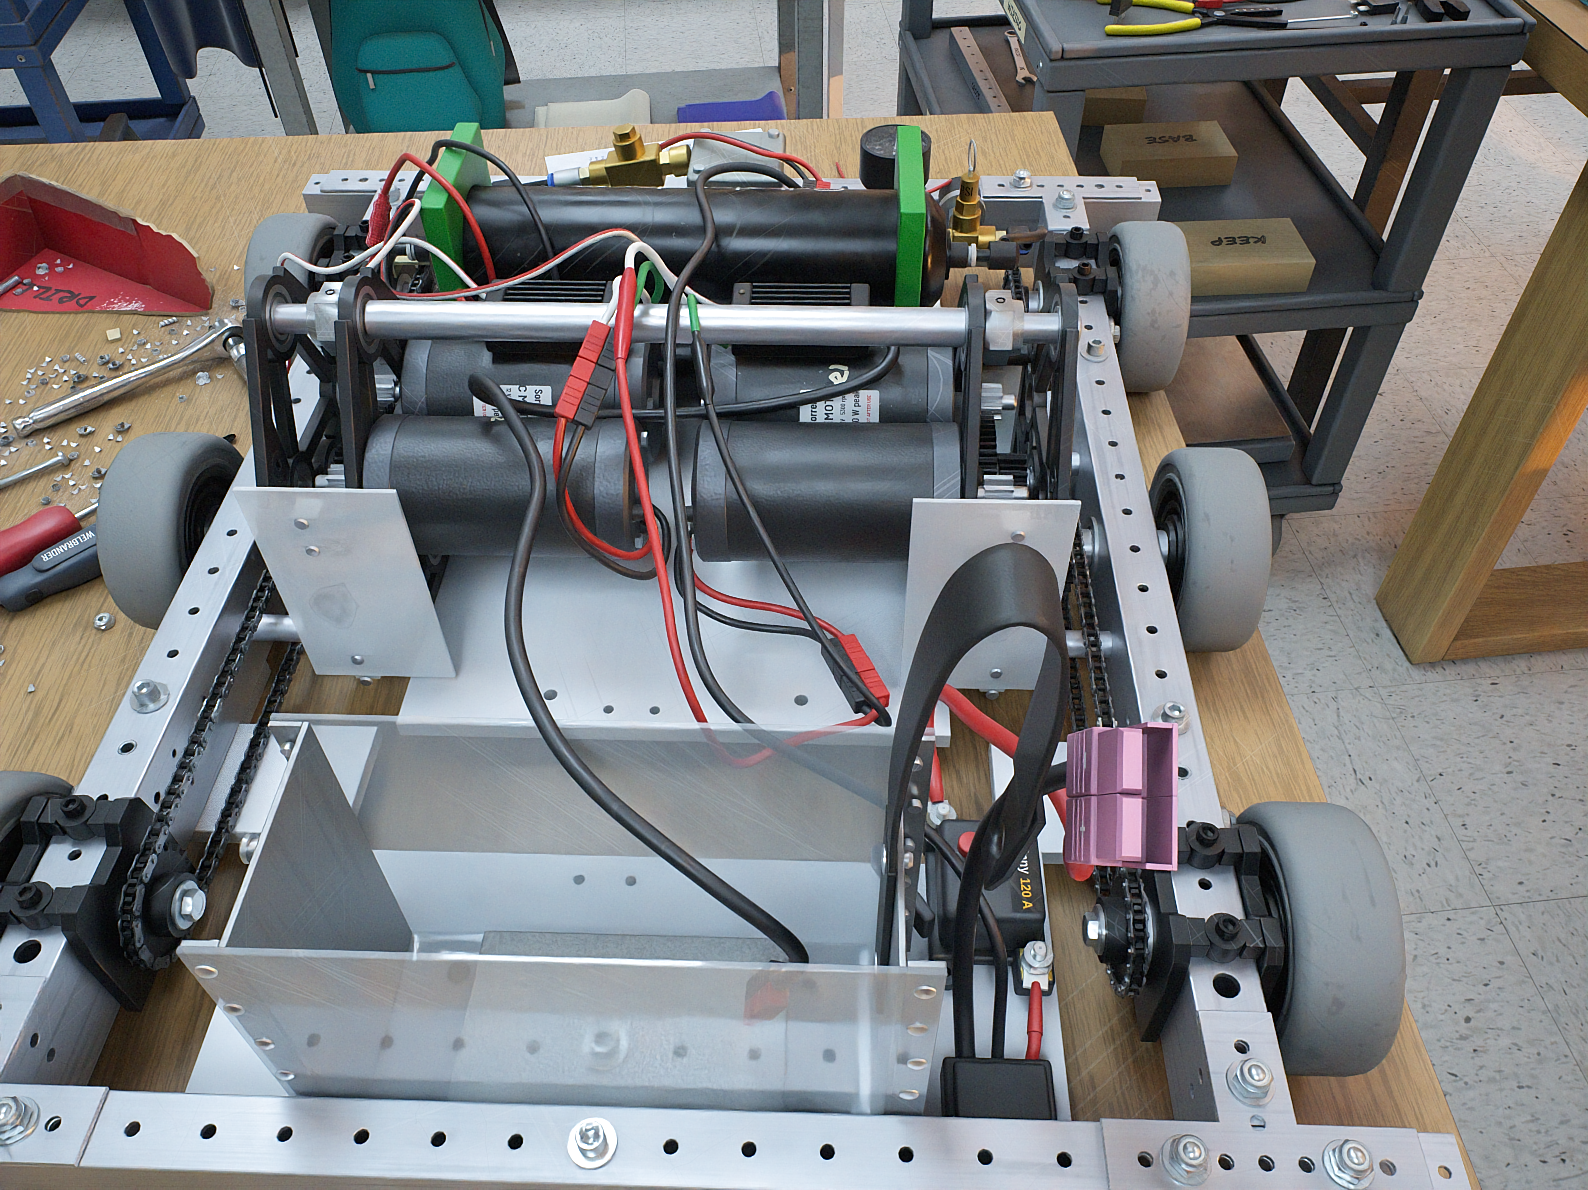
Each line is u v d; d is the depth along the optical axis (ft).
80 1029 1.532
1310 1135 1.325
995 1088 1.464
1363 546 5.678
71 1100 1.363
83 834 1.585
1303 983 1.426
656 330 1.736
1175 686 1.749
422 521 1.770
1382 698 5.087
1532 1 3.857
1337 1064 1.467
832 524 1.749
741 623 1.840
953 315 1.722
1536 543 5.680
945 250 2.037
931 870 1.720
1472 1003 4.206
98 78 9.034
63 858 1.579
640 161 2.340
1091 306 2.374
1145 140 4.976
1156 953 1.517
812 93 6.491
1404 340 6.734
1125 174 4.915
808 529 1.755
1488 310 6.914
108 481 1.953
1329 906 1.432
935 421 1.884
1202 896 1.527
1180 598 1.957
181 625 1.845
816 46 6.315
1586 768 4.845
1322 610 5.416
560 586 2.122
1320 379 5.826
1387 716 5.025
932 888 1.701
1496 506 4.511
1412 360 6.613
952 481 1.727
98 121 7.186
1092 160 5.122
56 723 2.038
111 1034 1.681
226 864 1.856
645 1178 1.310
